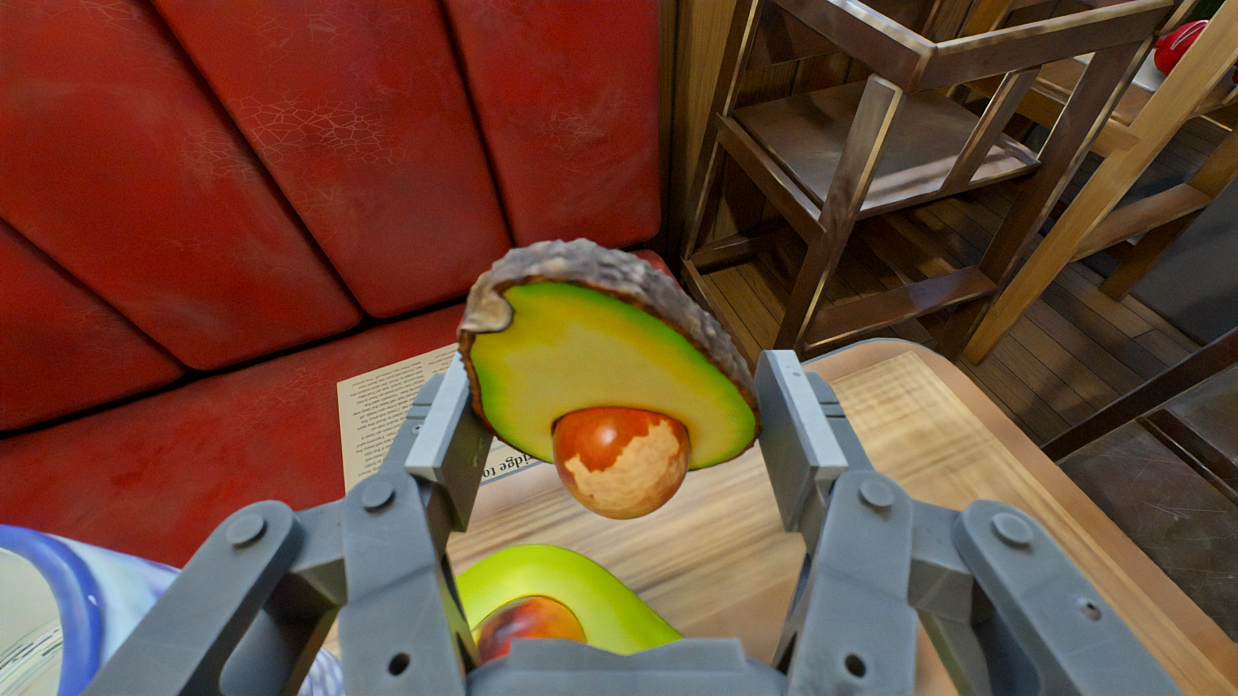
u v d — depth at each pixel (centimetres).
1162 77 82.5
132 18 37.3
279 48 41.3
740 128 81.6
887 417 22.3
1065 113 65.9
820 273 68.4
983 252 132.5
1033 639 6.2
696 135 99.4
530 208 60.7
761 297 126.7
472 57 47.3
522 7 45.4
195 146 44.0
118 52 38.0
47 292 48.2
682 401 9.4
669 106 92.1
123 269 49.0
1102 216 81.6
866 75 103.7
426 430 9.1
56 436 58.9
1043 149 70.2
